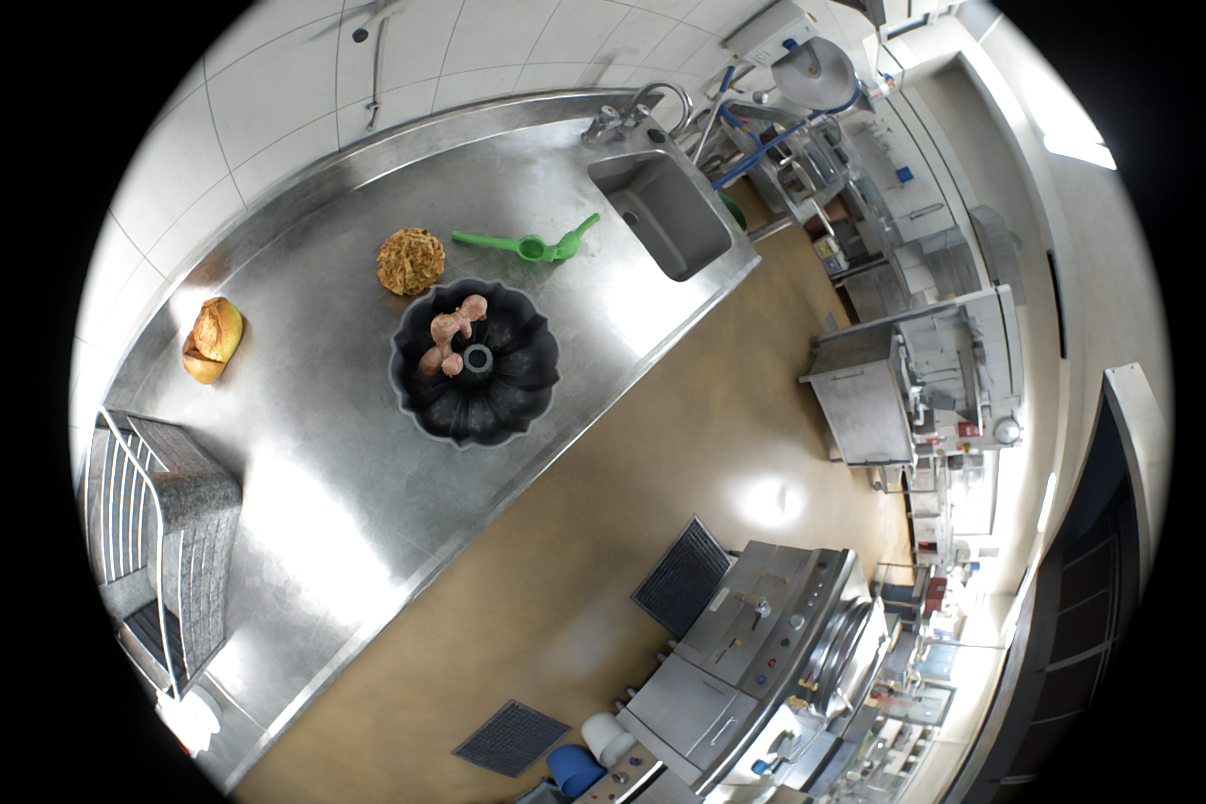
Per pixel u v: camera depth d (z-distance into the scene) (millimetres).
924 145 1941
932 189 2250
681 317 797
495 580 1306
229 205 195
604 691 1472
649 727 1136
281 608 294
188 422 229
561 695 1350
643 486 1755
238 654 200
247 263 303
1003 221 1391
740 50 581
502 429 519
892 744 1591
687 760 895
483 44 314
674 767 881
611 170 832
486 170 571
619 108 760
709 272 879
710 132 1274
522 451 567
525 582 1373
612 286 703
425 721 970
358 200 427
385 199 458
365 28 110
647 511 1750
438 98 390
